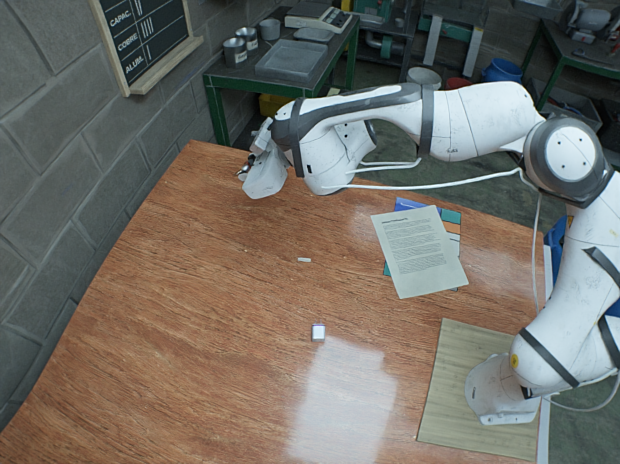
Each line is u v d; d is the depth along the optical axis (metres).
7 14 0.592
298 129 0.525
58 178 0.868
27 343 0.848
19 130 0.688
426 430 0.696
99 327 0.826
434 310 0.877
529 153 0.418
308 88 1.368
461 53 2.648
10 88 0.636
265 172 0.688
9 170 0.690
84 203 1.010
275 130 0.548
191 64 1.361
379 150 2.321
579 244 0.415
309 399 0.752
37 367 0.897
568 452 1.234
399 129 2.458
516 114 0.423
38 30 0.653
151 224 1.020
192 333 0.834
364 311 0.877
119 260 0.946
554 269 1.338
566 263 0.443
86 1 0.741
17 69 0.637
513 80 2.195
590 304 0.401
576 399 1.367
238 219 1.034
